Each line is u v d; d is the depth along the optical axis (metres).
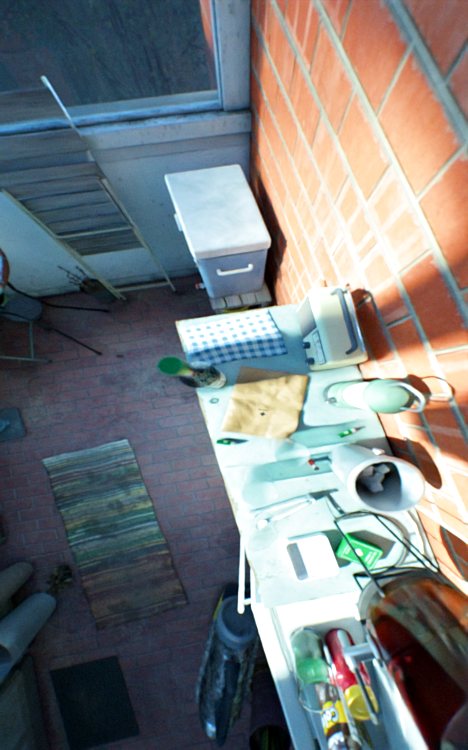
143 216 0.965
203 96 0.661
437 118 0.228
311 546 0.475
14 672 1.112
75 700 1.154
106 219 0.883
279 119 0.519
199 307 1.443
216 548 1.261
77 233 0.924
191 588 1.233
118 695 1.160
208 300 1.453
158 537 1.256
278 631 0.482
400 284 0.343
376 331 0.429
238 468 0.497
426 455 0.407
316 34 0.339
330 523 0.485
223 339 0.534
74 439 1.327
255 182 0.818
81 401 1.357
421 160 0.255
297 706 0.461
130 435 1.334
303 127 0.443
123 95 0.602
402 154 0.274
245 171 0.841
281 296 0.969
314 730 0.466
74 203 0.800
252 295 1.036
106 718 1.146
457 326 0.276
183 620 1.213
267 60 0.488
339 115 0.347
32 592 1.219
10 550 1.248
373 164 0.317
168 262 1.308
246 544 0.477
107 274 1.327
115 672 1.172
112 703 1.155
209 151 0.752
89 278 1.337
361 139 0.323
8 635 1.000
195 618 1.217
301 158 0.485
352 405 0.427
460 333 0.276
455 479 0.358
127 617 1.203
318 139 0.412
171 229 1.063
